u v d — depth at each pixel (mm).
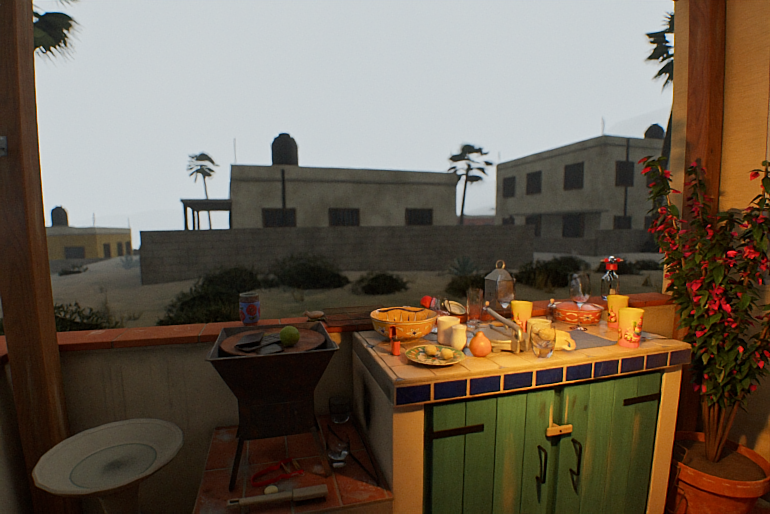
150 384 1454
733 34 1725
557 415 1267
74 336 1444
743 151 1732
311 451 1354
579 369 1214
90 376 1399
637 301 1966
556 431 1229
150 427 1299
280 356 1107
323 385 1620
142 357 1437
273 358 1105
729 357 1395
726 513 1413
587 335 1467
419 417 1127
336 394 1638
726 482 1373
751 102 1681
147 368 1445
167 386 1470
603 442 1305
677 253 1466
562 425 1244
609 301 1579
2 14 1071
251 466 1265
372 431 1338
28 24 1150
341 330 1591
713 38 1717
